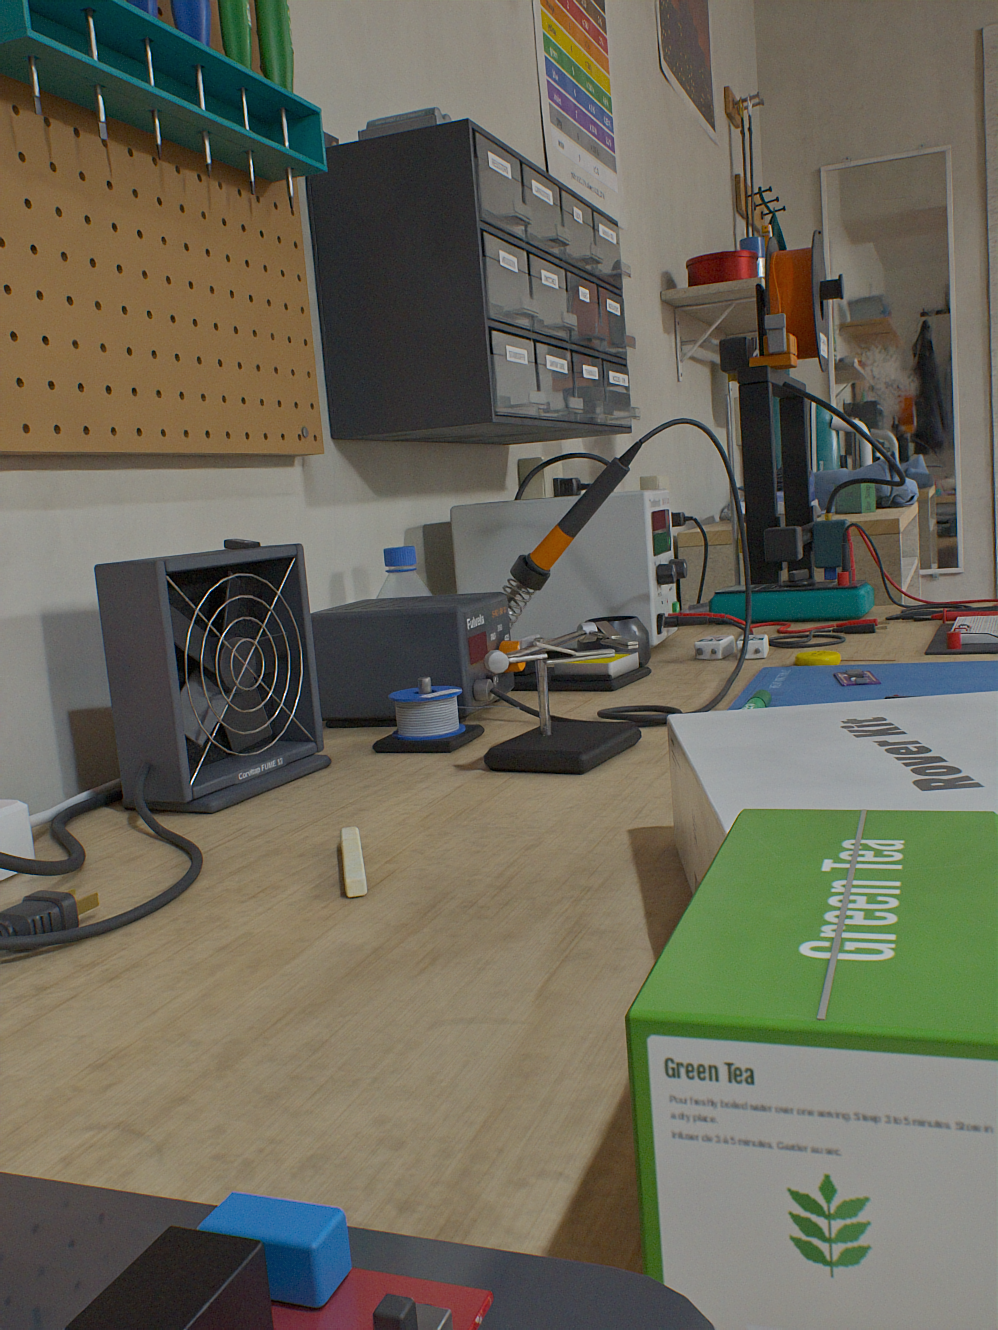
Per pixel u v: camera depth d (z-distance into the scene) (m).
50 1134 0.332
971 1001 0.197
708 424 2.667
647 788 0.657
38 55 0.652
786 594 1.330
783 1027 0.196
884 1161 0.193
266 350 0.924
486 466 1.415
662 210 2.305
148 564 0.656
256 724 0.751
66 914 0.490
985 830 0.287
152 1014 0.408
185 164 0.833
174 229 0.819
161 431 0.805
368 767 0.768
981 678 0.886
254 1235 0.152
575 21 1.801
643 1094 0.205
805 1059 0.195
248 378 0.899
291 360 0.958
